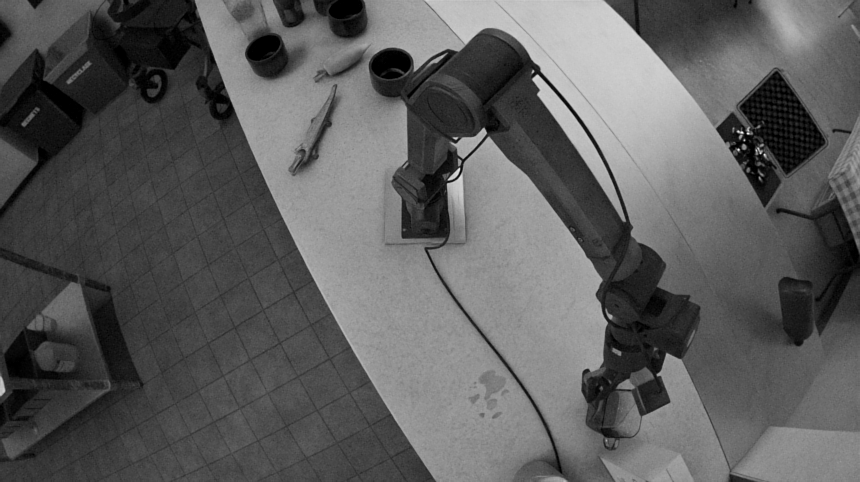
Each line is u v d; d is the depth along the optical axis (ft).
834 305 5.082
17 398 3.652
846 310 4.554
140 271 5.340
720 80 6.448
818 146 4.472
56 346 3.717
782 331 2.259
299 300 5.304
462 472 2.072
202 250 5.439
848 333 4.042
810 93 6.691
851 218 3.634
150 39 4.155
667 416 2.139
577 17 2.854
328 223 2.399
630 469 1.677
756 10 7.336
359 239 2.379
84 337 4.262
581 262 2.366
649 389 1.553
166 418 4.825
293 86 2.633
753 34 6.999
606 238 1.242
